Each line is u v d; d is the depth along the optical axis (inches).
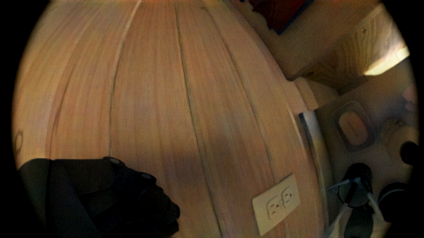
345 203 5.79
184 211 4.79
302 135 10.12
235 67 10.14
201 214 4.99
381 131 4.78
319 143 9.88
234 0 17.10
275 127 8.92
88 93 4.75
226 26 12.54
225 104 7.87
